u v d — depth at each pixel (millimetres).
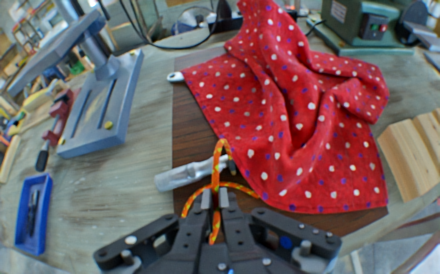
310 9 1811
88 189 292
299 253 74
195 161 285
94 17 264
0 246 441
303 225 86
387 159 218
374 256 687
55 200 290
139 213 254
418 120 196
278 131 237
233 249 70
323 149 248
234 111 319
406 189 173
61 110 387
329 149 250
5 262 884
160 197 264
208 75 368
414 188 156
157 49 508
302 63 345
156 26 1908
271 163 238
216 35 487
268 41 288
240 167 246
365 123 259
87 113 361
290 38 316
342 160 237
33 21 1634
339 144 251
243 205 238
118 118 327
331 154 246
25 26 1651
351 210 199
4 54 1662
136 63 437
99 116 346
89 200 279
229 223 91
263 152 248
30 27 1712
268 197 233
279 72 280
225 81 355
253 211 109
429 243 139
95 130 325
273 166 232
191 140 307
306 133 240
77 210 271
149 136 329
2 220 280
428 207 683
